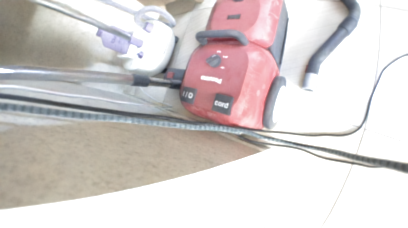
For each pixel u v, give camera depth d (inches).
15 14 14.42
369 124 12.21
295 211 15.84
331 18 14.63
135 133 9.74
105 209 3.66
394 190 9.84
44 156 3.81
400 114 10.21
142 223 5.00
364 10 12.11
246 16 13.24
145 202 4.85
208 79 14.47
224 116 13.48
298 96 17.07
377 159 3.42
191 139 12.88
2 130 3.71
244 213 19.53
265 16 12.35
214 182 8.72
